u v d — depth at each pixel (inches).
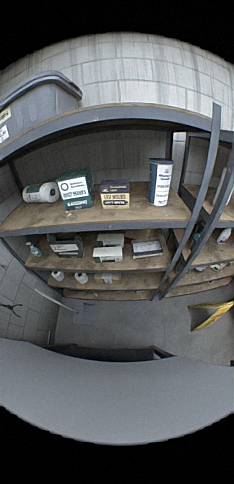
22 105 5.18
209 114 13.59
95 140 22.24
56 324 46.52
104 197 19.14
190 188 26.94
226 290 51.36
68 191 18.53
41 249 35.78
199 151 22.20
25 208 25.50
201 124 7.45
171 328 44.05
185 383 5.06
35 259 32.83
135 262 30.97
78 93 10.02
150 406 2.66
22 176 26.28
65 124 8.16
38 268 31.55
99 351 33.02
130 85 11.48
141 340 41.79
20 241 33.19
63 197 19.25
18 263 31.35
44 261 32.25
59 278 42.76
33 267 31.40
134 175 29.14
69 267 30.70
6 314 20.80
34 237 41.21
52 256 33.54
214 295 51.31
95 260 30.67
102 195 18.89
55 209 22.53
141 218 18.29
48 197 22.76
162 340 40.56
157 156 25.00
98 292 55.70
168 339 40.43
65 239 32.04
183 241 21.64
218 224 18.27
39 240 38.99
